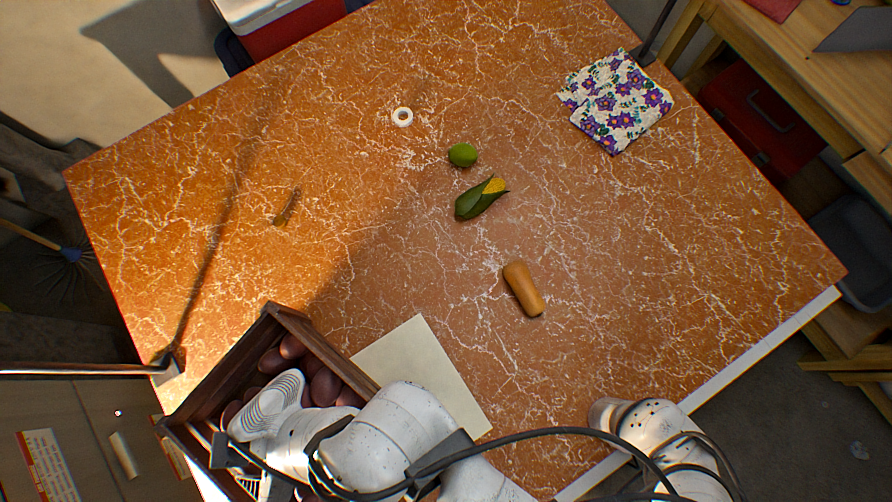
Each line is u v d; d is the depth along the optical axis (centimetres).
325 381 85.1
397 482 33.7
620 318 103.6
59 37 138.8
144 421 145.3
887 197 105.4
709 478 52.1
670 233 108.8
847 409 167.5
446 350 102.4
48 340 141.5
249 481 56.3
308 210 112.1
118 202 113.6
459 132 117.1
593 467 95.7
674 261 107.0
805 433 165.6
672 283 105.6
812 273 105.6
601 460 95.7
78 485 109.1
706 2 119.6
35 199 164.2
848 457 163.0
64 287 185.8
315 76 122.5
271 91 121.5
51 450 108.1
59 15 133.8
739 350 101.2
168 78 174.0
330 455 34.7
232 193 113.7
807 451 163.9
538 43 124.0
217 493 95.2
